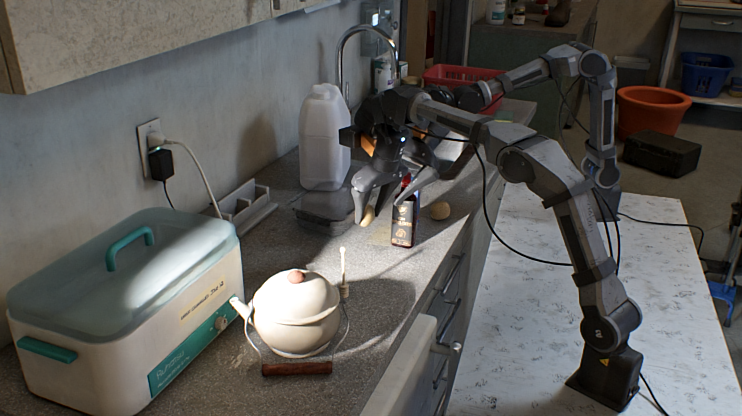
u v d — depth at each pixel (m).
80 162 1.205
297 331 1.061
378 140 1.208
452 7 3.652
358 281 1.326
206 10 0.941
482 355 1.105
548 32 3.705
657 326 1.189
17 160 1.076
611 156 1.479
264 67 1.754
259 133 1.794
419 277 1.344
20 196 1.095
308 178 1.689
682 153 4.047
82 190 1.223
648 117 4.487
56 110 1.132
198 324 1.077
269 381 1.053
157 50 0.860
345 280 1.329
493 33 3.824
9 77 0.683
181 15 0.892
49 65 0.703
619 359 0.979
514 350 1.119
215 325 1.120
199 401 1.009
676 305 1.251
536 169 0.957
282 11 1.143
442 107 1.100
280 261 1.391
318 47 2.035
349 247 1.451
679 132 4.930
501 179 2.267
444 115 1.079
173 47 0.889
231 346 1.131
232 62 1.608
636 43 5.512
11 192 1.077
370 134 1.222
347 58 2.260
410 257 1.417
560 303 1.250
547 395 1.020
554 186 0.954
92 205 1.254
